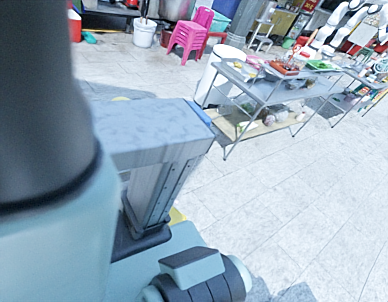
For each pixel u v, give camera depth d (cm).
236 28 356.1
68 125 7.7
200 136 32.3
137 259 52.5
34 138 6.9
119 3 356.0
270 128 223.2
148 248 54.9
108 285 47.2
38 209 9.0
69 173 9.3
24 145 6.9
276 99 162.1
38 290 16.4
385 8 275.1
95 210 11.2
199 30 308.2
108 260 20.4
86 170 10.6
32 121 6.4
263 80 181.5
